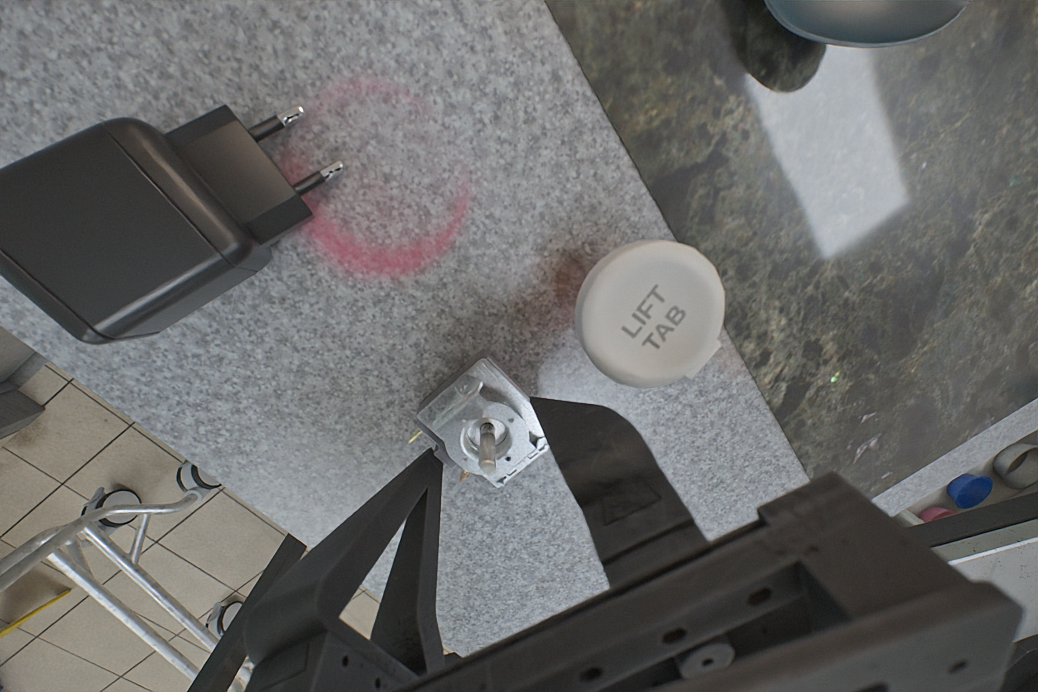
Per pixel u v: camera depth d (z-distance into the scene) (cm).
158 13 11.3
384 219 13.8
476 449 14.7
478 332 15.6
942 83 14.3
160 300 10.4
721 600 5.8
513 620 21.5
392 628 10.9
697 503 20.1
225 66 11.8
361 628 141.5
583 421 9.7
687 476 19.4
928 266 16.8
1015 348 18.9
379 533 10.8
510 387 14.4
